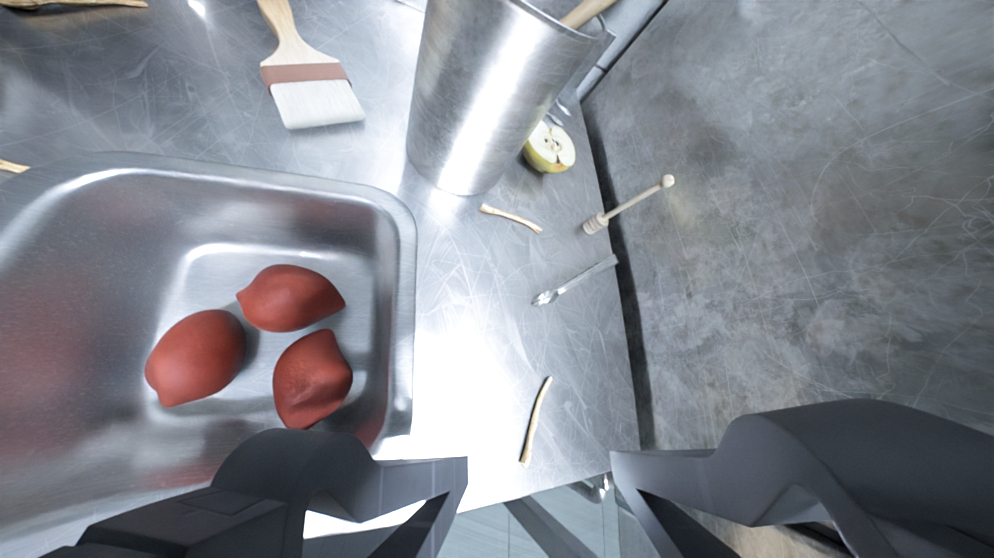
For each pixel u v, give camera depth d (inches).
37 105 4.96
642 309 11.10
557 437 8.05
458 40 4.75
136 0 6.48
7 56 5.05
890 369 4.53
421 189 8.84
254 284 4.77
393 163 8.70
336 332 6.39
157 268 4.84
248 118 7.04
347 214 5.57
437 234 8.55
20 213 2.92
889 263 4.70
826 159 5.79
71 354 3.35
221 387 4.38
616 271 12.79
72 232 3.32
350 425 5.38
